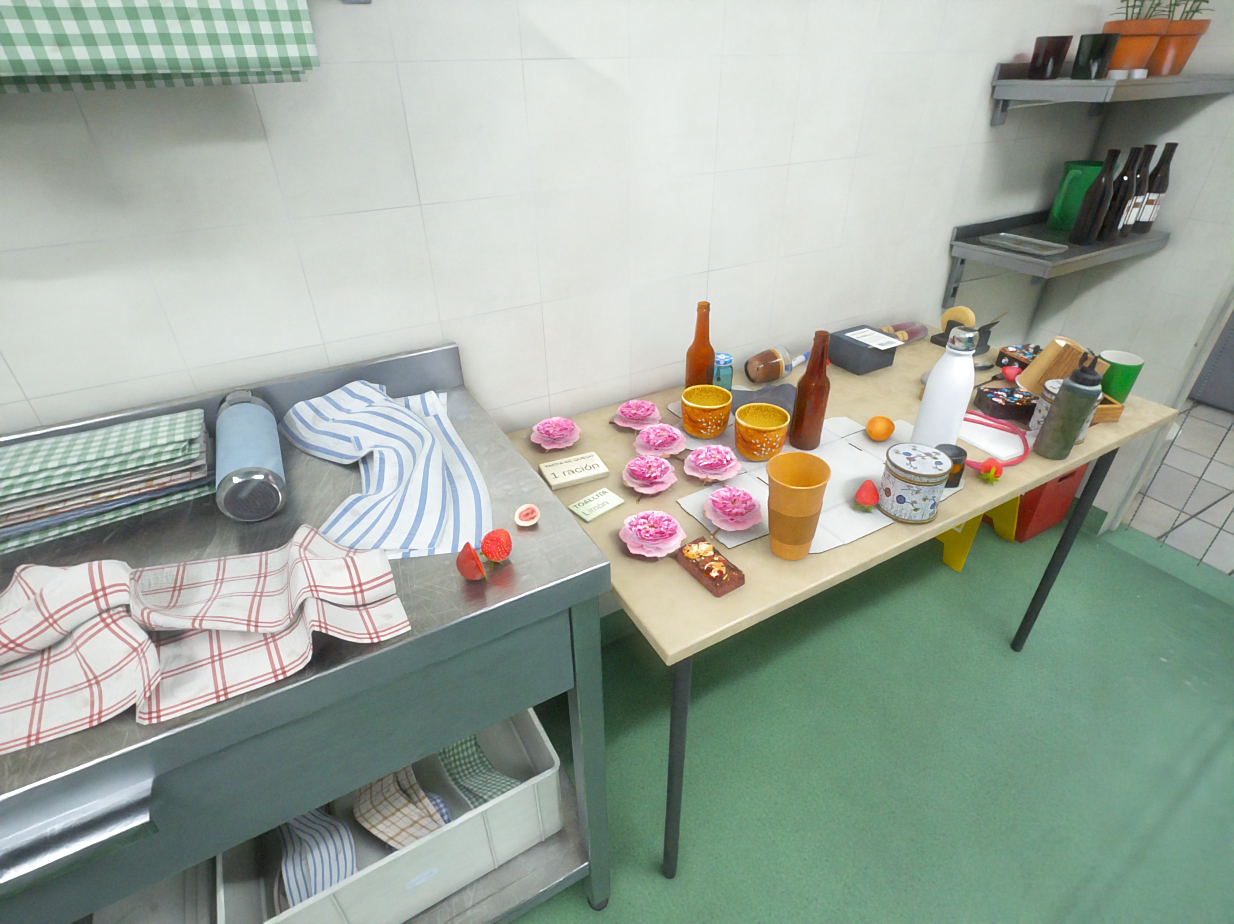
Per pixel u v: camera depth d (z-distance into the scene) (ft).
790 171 4.432
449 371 3.779
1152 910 3.928
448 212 3.436
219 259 3.023
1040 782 4.637
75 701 1.937
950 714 5.135
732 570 2.955
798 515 2.905
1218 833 4.307
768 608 2.851
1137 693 5.265
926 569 6.603
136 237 2.832
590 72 3.463
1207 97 5.260
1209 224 5.465
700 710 5.217
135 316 2.964
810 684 5.412
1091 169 5.525
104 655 2.005
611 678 5.510
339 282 3.330
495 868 3.617
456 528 2.640
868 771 4.737
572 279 3.989
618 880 4.139
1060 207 5.627
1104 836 4.307
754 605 2.853
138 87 2.380
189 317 3.072
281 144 2.935
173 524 2.714
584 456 3.883
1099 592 6.266
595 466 3.783
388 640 2.133
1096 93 4.415
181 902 3.299
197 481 2.884
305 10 2.063
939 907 3.967
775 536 3.060
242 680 1.990
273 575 2.385
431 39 3.033
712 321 4.716
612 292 4.176
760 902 4.012
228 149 2.848
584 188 3.751
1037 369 4.447
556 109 3.465
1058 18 5.027
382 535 2.582
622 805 4.559
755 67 3.933
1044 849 4.244
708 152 4.046
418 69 3.063
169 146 2.744
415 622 2.200
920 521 3.306
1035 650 5.670
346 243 3.260
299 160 2.997
